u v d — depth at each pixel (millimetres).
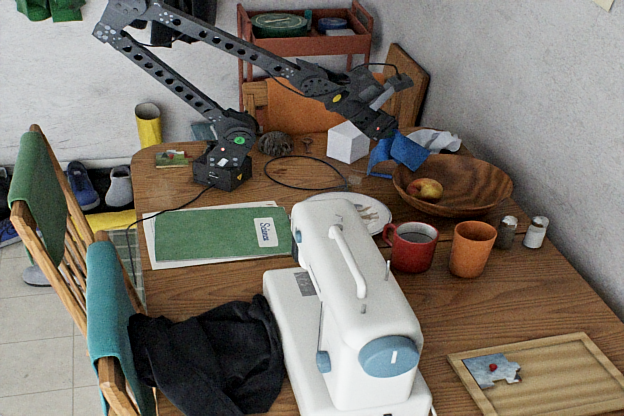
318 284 1062
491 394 1184
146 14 1396
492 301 1385
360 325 948
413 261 1418
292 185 1704
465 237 1445
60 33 2578
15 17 2505
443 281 1430
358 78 1517
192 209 1603
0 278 2430
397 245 1412
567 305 1384
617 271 1418
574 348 1281
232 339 1257
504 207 1662
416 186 1591
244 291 1380
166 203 1619
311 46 2479
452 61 2009
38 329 2237
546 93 1574
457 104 2016
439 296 1391
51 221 1499
